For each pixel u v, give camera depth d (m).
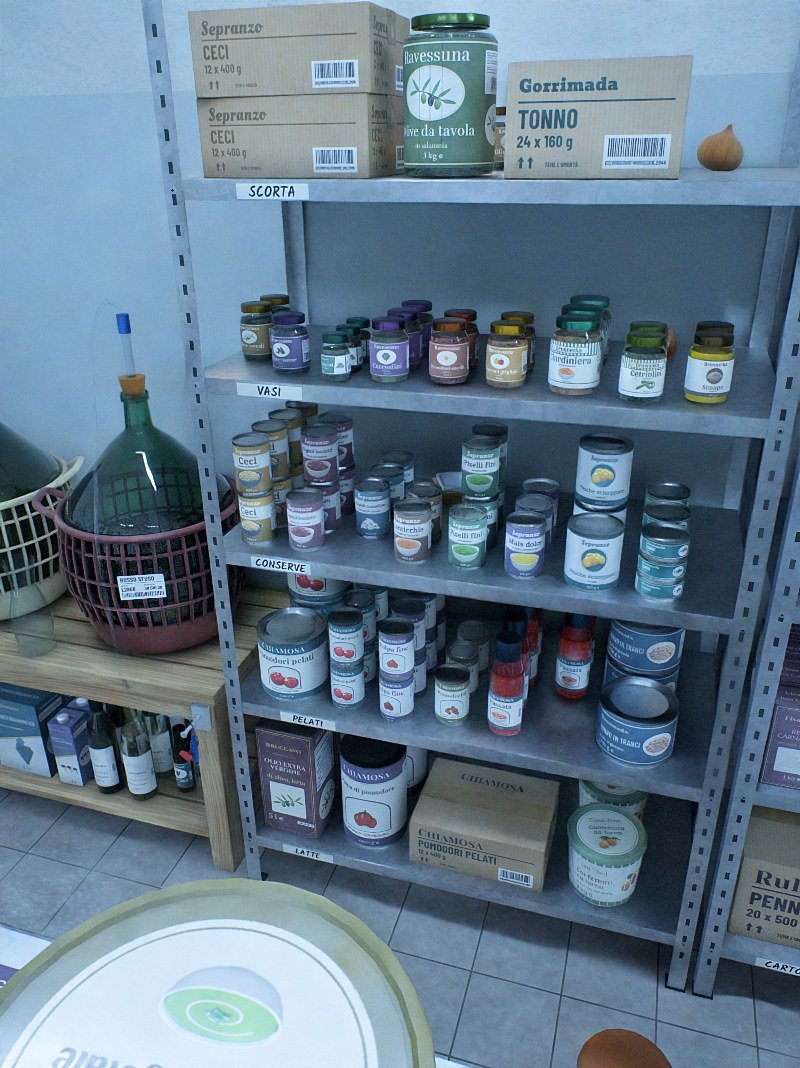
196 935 0.340
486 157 1.348
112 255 2.084
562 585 1.557
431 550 1.695
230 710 1.887
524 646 1.786
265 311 1.619
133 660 2.023
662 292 1.740
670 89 1.182
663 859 1.957
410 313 1.527
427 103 1.300
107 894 2.080
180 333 2.117
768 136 1.573
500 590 1.555
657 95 1.189
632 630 1.730
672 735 1.657
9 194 2.100
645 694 1.702
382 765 1.907
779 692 1.540
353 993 0.317
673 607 1.480
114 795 2.226
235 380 1.540
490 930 1.973
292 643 1.805
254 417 2.153
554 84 1.220
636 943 1.937
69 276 2.145
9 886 2.106
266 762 1.967
